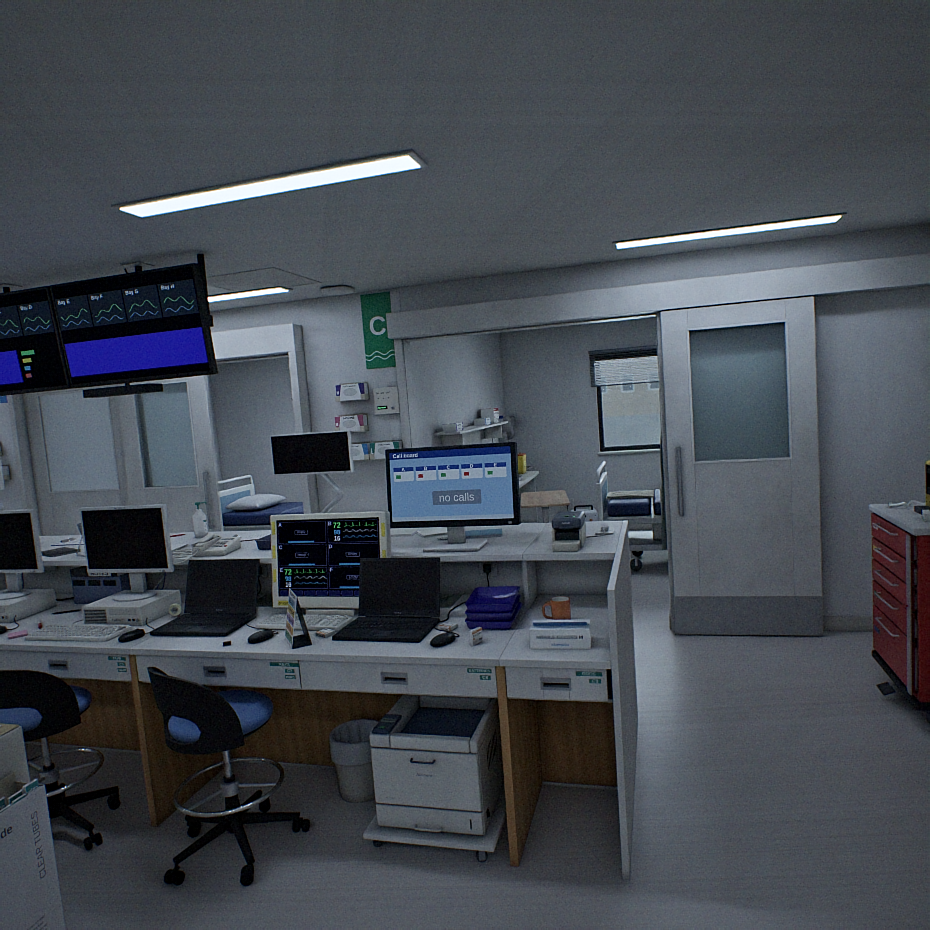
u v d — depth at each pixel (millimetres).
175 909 2428
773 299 4415
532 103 2098
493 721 2801
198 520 3976
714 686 3924
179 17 1503
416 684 2554
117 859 2737
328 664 2641
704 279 4466
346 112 2062
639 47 1797
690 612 4731
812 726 3380
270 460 9707
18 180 2384
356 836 2785
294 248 3701
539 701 3027
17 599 3478
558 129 2320
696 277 4617
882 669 3963
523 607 3031
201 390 5590
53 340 3824
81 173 2372
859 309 4385
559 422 8604
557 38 1722
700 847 2555
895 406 4392
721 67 1943
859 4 1651
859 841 2511
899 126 2506
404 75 1857
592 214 3464
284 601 3175
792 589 4545
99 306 3700
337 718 3299
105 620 3220
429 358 5896
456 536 3202
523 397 8686
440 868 2553
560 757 3030
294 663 2679
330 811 2975
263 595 3569
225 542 3501
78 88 1778
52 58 1623
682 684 3985
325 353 5369
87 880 2618
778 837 2574
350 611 3084
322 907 2391
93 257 3540
